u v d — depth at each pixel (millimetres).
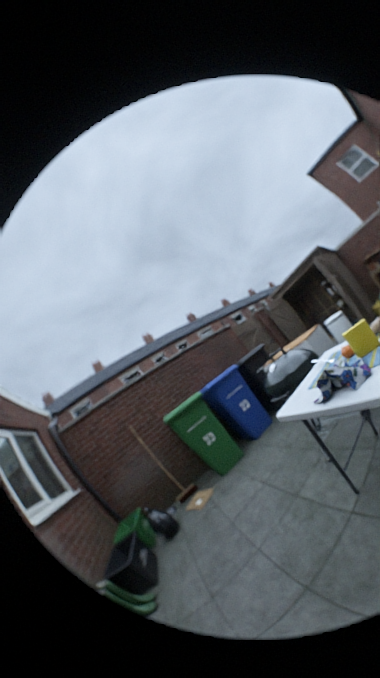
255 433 2357
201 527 1219
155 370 2594
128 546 952
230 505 1344
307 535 704
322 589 370
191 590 563
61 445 1433
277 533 821
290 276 3850
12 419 808
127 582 530
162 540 1232
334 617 206
